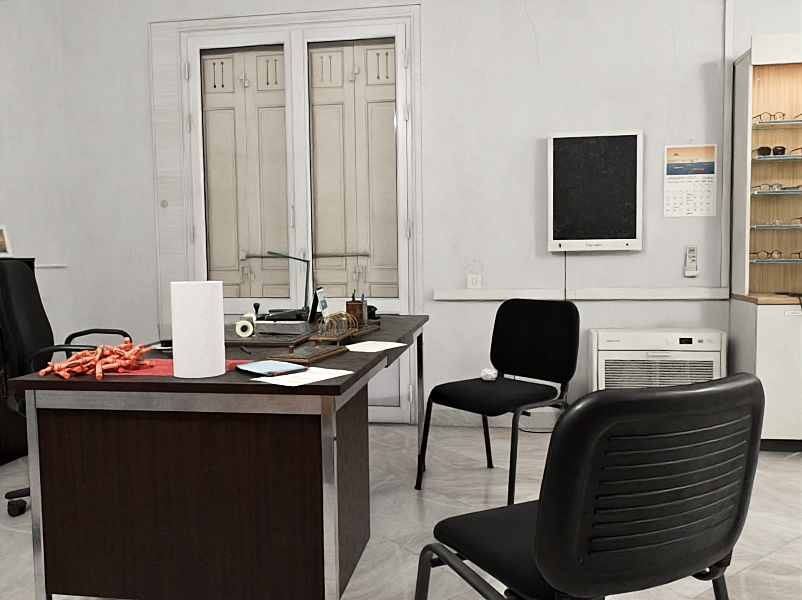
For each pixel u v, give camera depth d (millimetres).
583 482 1068
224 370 1719
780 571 2217
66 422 1695
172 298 1669
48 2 4243
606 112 3893
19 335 2575
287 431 1609
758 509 2747
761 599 2042
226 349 2167
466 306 4087
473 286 4039
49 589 1733
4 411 3422
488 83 3982
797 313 3397
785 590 2093
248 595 1652
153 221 4354
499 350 3206
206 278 4318
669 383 3728
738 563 2277
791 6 3712
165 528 1673
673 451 1106
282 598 1639
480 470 3285
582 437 1052
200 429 1642
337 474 1663
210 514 1653
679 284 3895
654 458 1096
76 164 4408
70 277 4447
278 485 1621
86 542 1709
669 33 3815
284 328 2618
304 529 1619
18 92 3980
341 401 1664
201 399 1631
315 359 1882
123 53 4310
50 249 4253
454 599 2066
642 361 3739
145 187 4347
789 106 3710
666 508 1132
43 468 1713
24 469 3397
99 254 4425
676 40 3812
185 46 4235
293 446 1609
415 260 4096
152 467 1668
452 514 2738
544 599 1183
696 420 1112
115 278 4419
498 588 2130
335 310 4190
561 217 3899
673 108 3837
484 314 4074
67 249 4417
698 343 3685
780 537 2478
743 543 2432
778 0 3720
